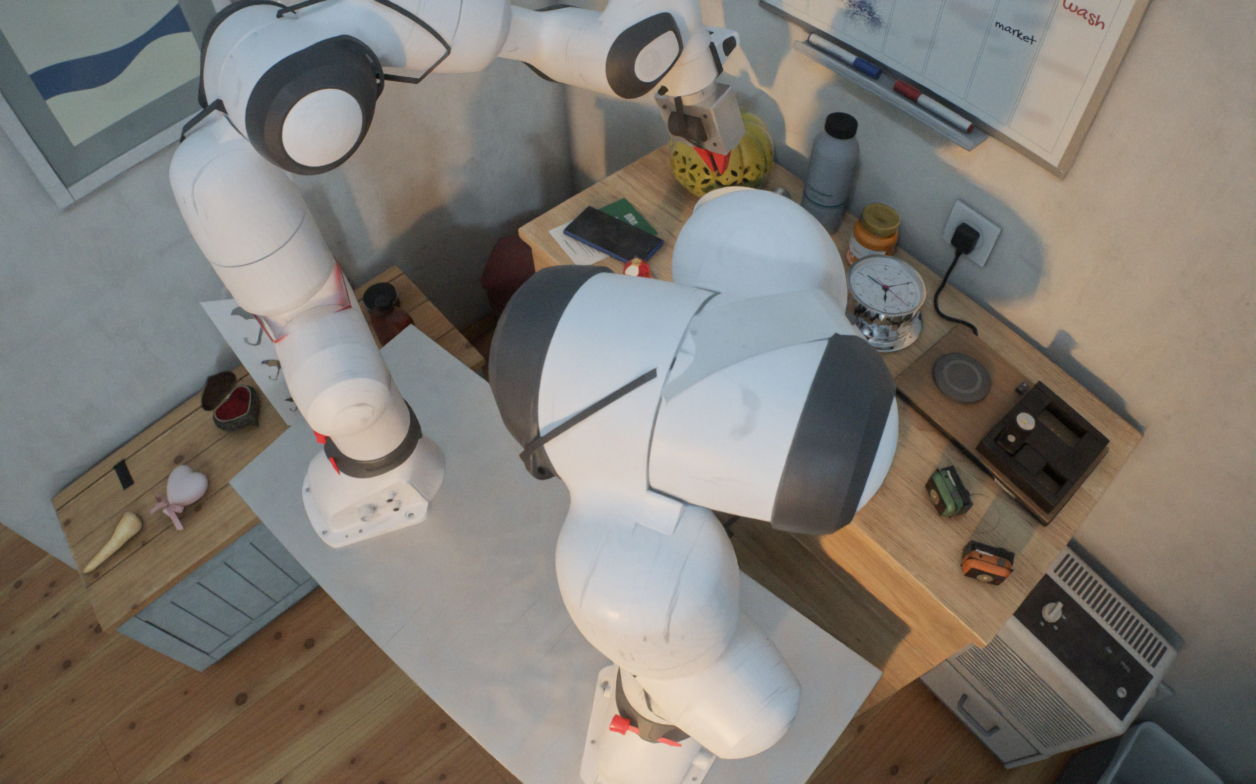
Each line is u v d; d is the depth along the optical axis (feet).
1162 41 2.289
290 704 5.333
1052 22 2.561
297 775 5.044
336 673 5.477
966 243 3.552
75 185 3.506
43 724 5.117
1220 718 3.945
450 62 2.113
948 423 3.336
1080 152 2.858
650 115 5.145
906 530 3.118
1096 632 3.883
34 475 4.501
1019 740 4.559
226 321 3.968
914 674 3.619
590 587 1.271
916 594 3.140
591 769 2.904
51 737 5.065
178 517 4.581
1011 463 3.132
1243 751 3.899
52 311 3.928
